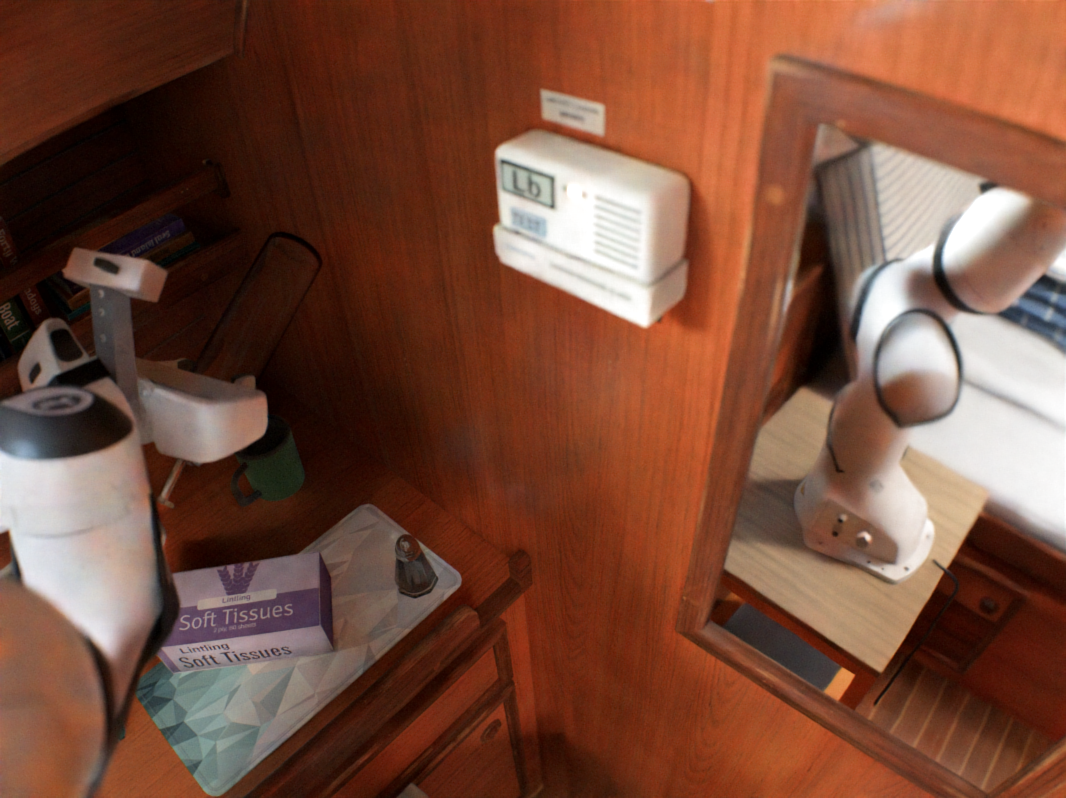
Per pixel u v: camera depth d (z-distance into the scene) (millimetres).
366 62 555
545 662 1019
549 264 475
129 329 532
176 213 1049
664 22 365
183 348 1228
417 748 869
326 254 788
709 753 824
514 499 797
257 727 734
